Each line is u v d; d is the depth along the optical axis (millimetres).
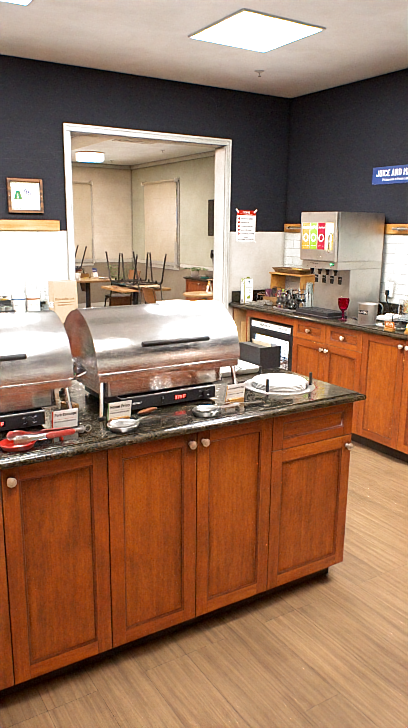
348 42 3919
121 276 12381
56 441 1972
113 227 12086
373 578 2852
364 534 3262
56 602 2055
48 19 3541
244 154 5487
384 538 3222
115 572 2148
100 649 2179
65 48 4117
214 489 2322
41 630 2046
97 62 4461
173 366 2311
